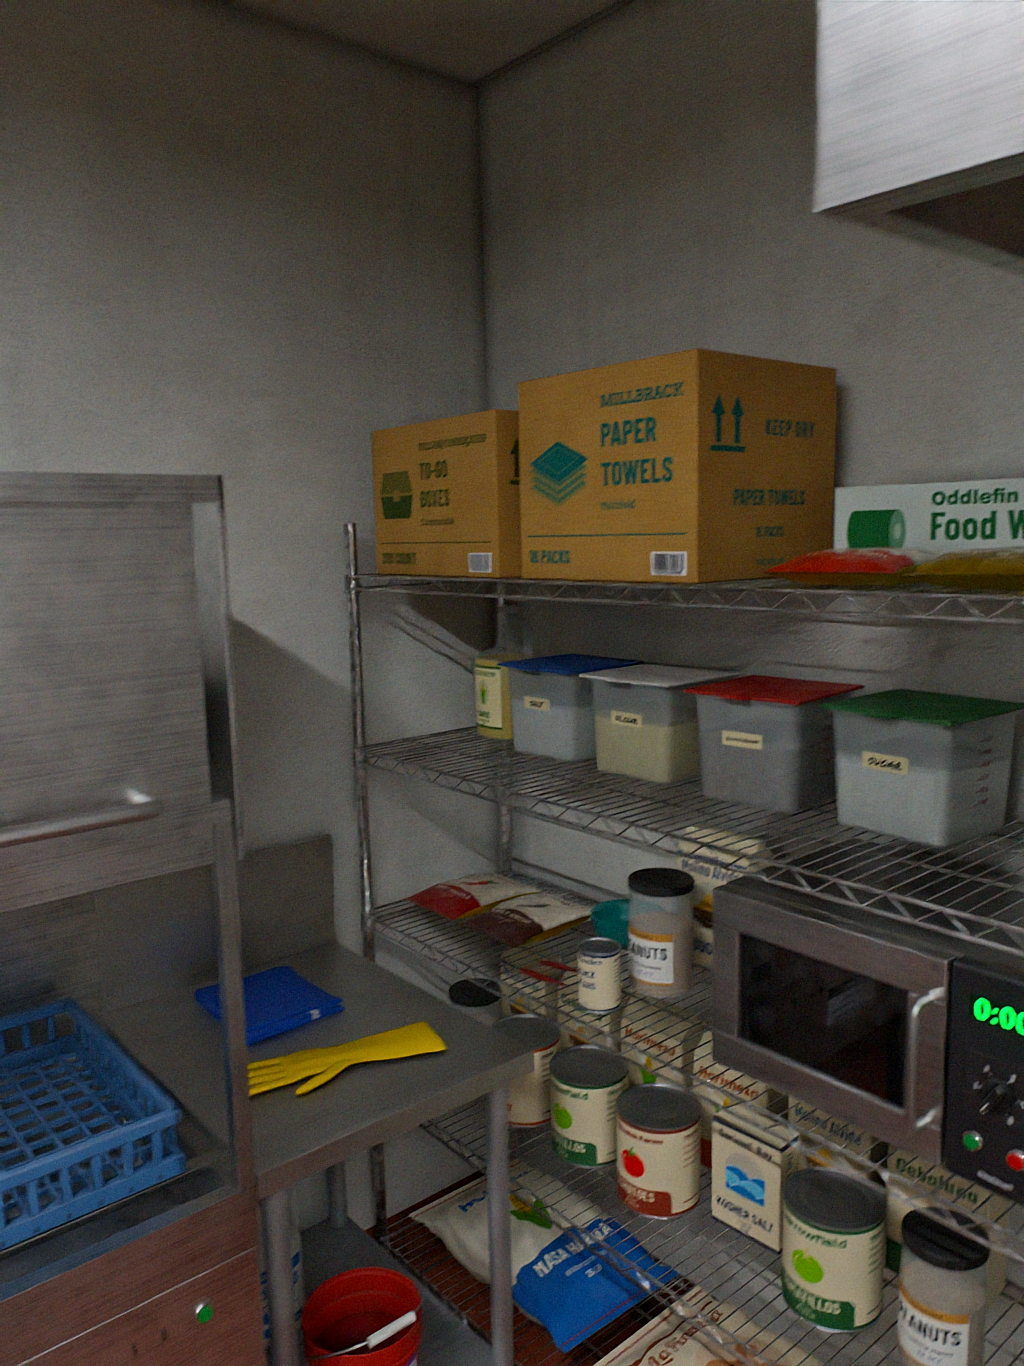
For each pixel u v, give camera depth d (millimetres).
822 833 1911
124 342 1941
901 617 1252
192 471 2049
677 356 1518
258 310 2106
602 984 1805
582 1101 2010
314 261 2176
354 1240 2326
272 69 2076
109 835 1308
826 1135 1807
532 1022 2268
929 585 1366
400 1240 2584
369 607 2346
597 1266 2189
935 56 469
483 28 2123
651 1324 2079
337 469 2259
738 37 1859
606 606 2273
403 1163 2567
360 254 2245
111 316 1921
